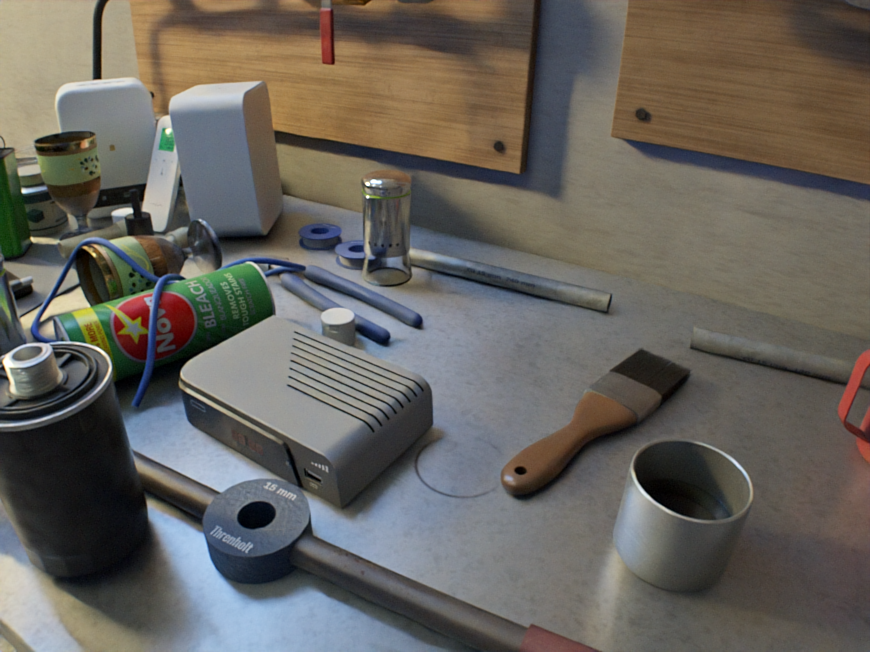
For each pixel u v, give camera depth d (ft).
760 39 1.855
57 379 1.055
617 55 2.156
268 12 2.751
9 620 1.052
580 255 2.542
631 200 2.343
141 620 1.080
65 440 0.995
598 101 2.257
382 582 1.102
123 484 1.131
